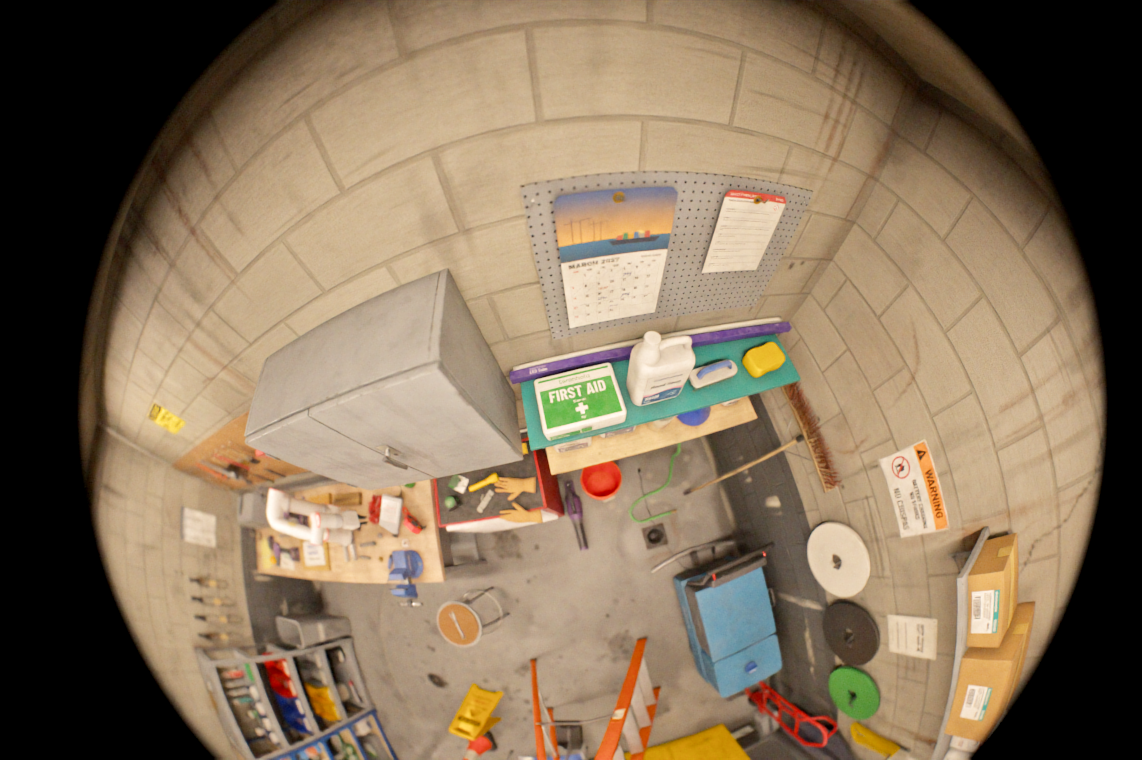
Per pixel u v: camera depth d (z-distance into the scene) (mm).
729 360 939
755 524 1857
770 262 769
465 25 136
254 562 1183
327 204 317
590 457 1319
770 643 1246
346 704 1234
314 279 440
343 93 149
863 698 500
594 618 2001
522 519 1480
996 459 242
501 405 901
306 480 1446
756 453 1743
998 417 239
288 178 216
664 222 584
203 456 655
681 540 2255
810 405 1169
